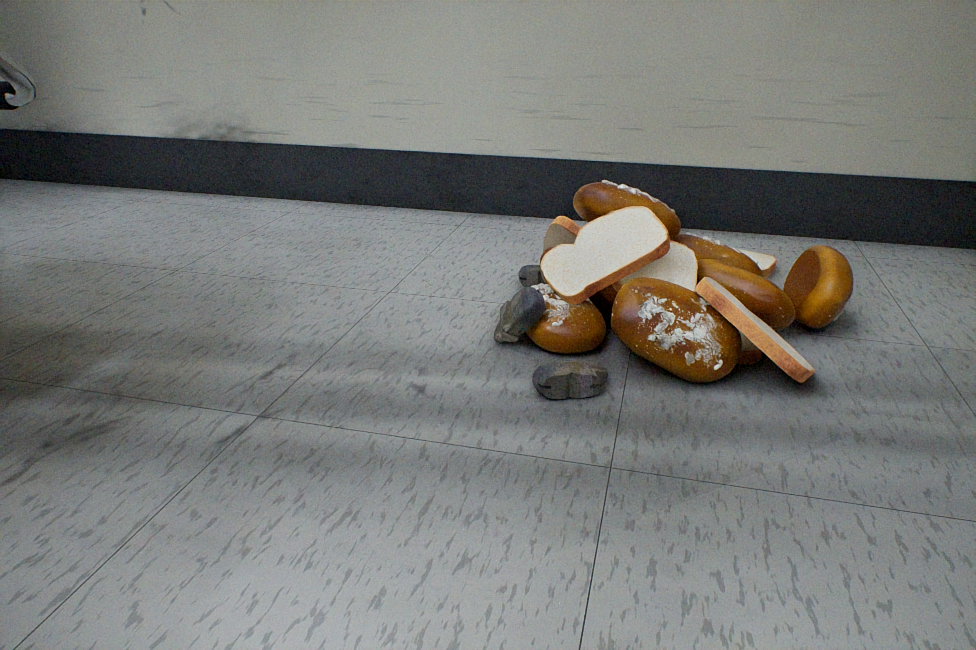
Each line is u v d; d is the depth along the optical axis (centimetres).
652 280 68.9
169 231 112.0
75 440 58.5
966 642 40.4
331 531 48.6
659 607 42.6
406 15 112.6
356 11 114.3
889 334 78.4
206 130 129.3
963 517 50.3
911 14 96.5
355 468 55.2
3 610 42.1
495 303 85.9
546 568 45.5
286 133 125.7
